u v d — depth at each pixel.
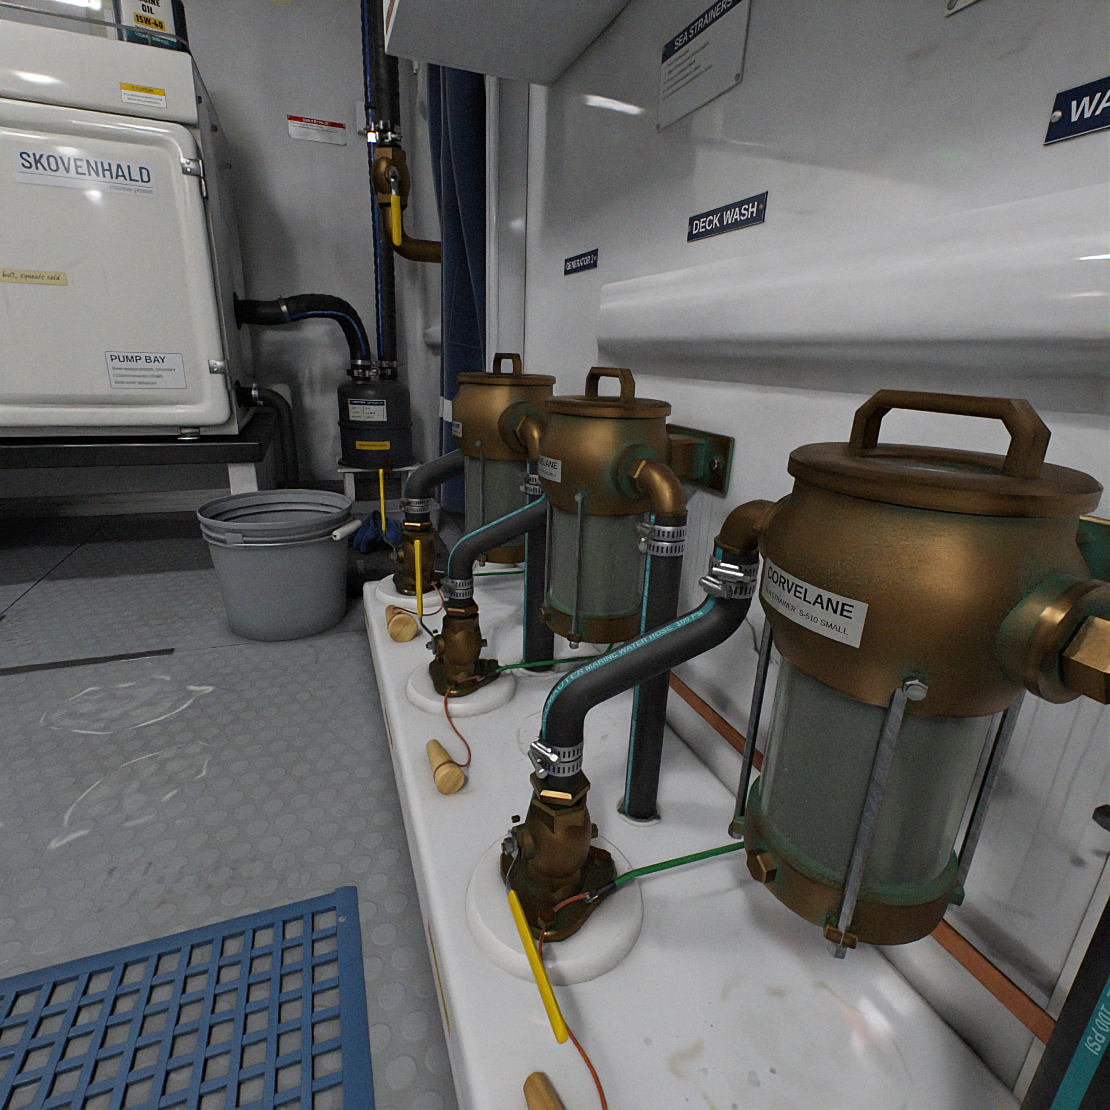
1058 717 0.367
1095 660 0.230
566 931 0.480
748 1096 0.397
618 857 0.562
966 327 0.361
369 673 1.086
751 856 0.357
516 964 0.466
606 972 0.473
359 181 1.962
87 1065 0.482
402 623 0.984
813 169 0.508
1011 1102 0.399
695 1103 0.392
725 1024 0.439
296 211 1.927
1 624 1.219
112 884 0.649
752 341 0.542
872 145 0.454
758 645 0.623
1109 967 0.235
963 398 0.280
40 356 1.227
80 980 0.546
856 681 0.289
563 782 0.478
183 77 1.199
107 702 0.971
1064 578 0.250
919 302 0.387
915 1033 0.438
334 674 1.079
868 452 0.336
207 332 1.319
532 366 1.199
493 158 1.103
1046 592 0.247
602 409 0.574
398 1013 0.533
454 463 1.138
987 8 0.372
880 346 0.425
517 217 1.154
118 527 1.868
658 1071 0.409
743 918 0.523
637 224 0.781
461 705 0.795
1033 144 0.355
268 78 1.802
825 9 0.484
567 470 0.600
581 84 0.899
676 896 0.542
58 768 0.819
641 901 0.524
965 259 0.367
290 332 2.023
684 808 0.648
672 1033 0.432
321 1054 0.499
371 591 1.192
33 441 1.309
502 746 0.739
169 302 1.281
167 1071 0.483
